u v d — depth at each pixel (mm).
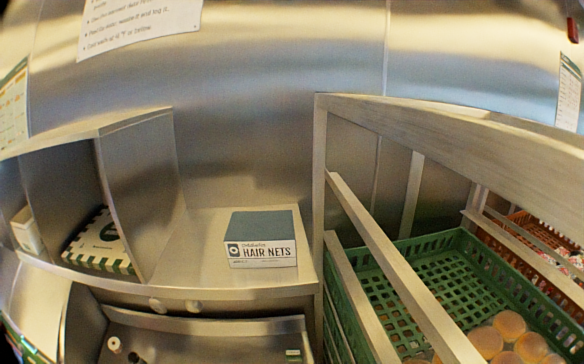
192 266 339
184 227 444
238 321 661
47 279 278
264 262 366
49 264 171
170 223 413
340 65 521
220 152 509
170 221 414
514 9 590
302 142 560
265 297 336
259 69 473
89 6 226
